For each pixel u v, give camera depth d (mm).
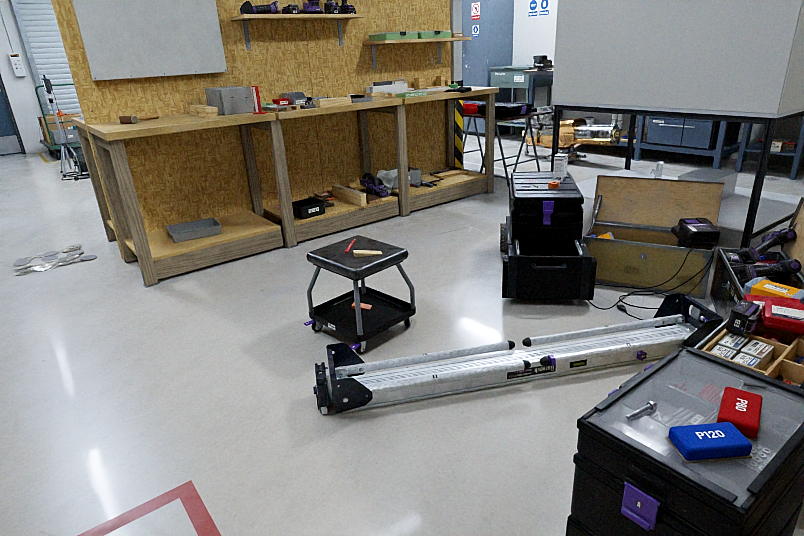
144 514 1514
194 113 3294
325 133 4083
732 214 3052
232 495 1565
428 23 4387
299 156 4002
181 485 1611
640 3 2875
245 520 1478
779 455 867
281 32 3659
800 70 2507
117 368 2247
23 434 1871
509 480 1568
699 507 826
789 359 1692
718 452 866
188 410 1955
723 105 2678
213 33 3339
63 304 2878
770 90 2498
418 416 1861
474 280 2917
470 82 7342
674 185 2748
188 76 3372
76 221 4401
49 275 3288
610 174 4091
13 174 6498
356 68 4092
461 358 2194
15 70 7605
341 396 1830
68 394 2086
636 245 2643
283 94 3743
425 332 2409
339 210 3760
